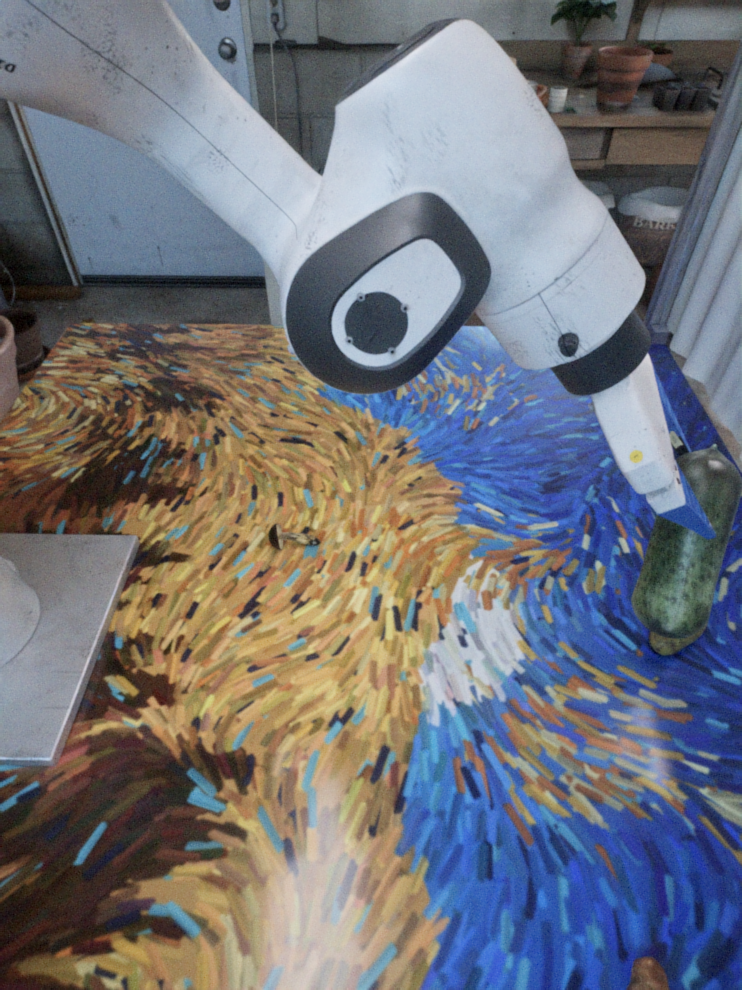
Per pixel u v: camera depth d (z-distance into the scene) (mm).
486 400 1038
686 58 2158
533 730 637
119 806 586
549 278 320
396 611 741
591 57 2164
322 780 602
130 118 335
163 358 1132
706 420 998
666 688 669
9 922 521
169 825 574
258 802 588
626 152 1866
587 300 328
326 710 653
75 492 886
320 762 615
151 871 548
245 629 724
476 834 568
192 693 667
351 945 509
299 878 544
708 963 500
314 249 307
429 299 306
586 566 788
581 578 774
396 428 986
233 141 366
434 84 274
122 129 340
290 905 529
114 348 1157
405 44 275
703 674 681
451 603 748
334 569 786
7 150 2456
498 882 541
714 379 1027
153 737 633
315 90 2282
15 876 545
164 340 1176
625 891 536
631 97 1783
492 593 759
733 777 603
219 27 2224
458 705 656
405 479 903
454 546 812
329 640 713
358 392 349
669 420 461
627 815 579
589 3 1957
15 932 516
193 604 749
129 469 920
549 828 571
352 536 825
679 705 655
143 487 893
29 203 2600
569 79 2091
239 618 734
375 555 802
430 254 296
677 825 573
